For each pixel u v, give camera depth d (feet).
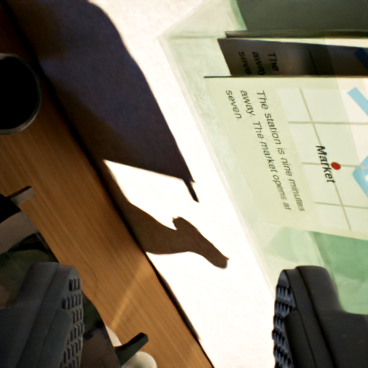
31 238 1.309
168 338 2.141
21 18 1.517
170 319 2.133
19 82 1.401
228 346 2.104
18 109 1.400
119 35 1.289
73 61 1.490
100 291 1.887
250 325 1.856
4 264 1.254
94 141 1.709
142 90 1.374
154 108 1.392
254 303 1.732
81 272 1.823
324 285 0.410
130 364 1.561
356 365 0.319
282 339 0.425
